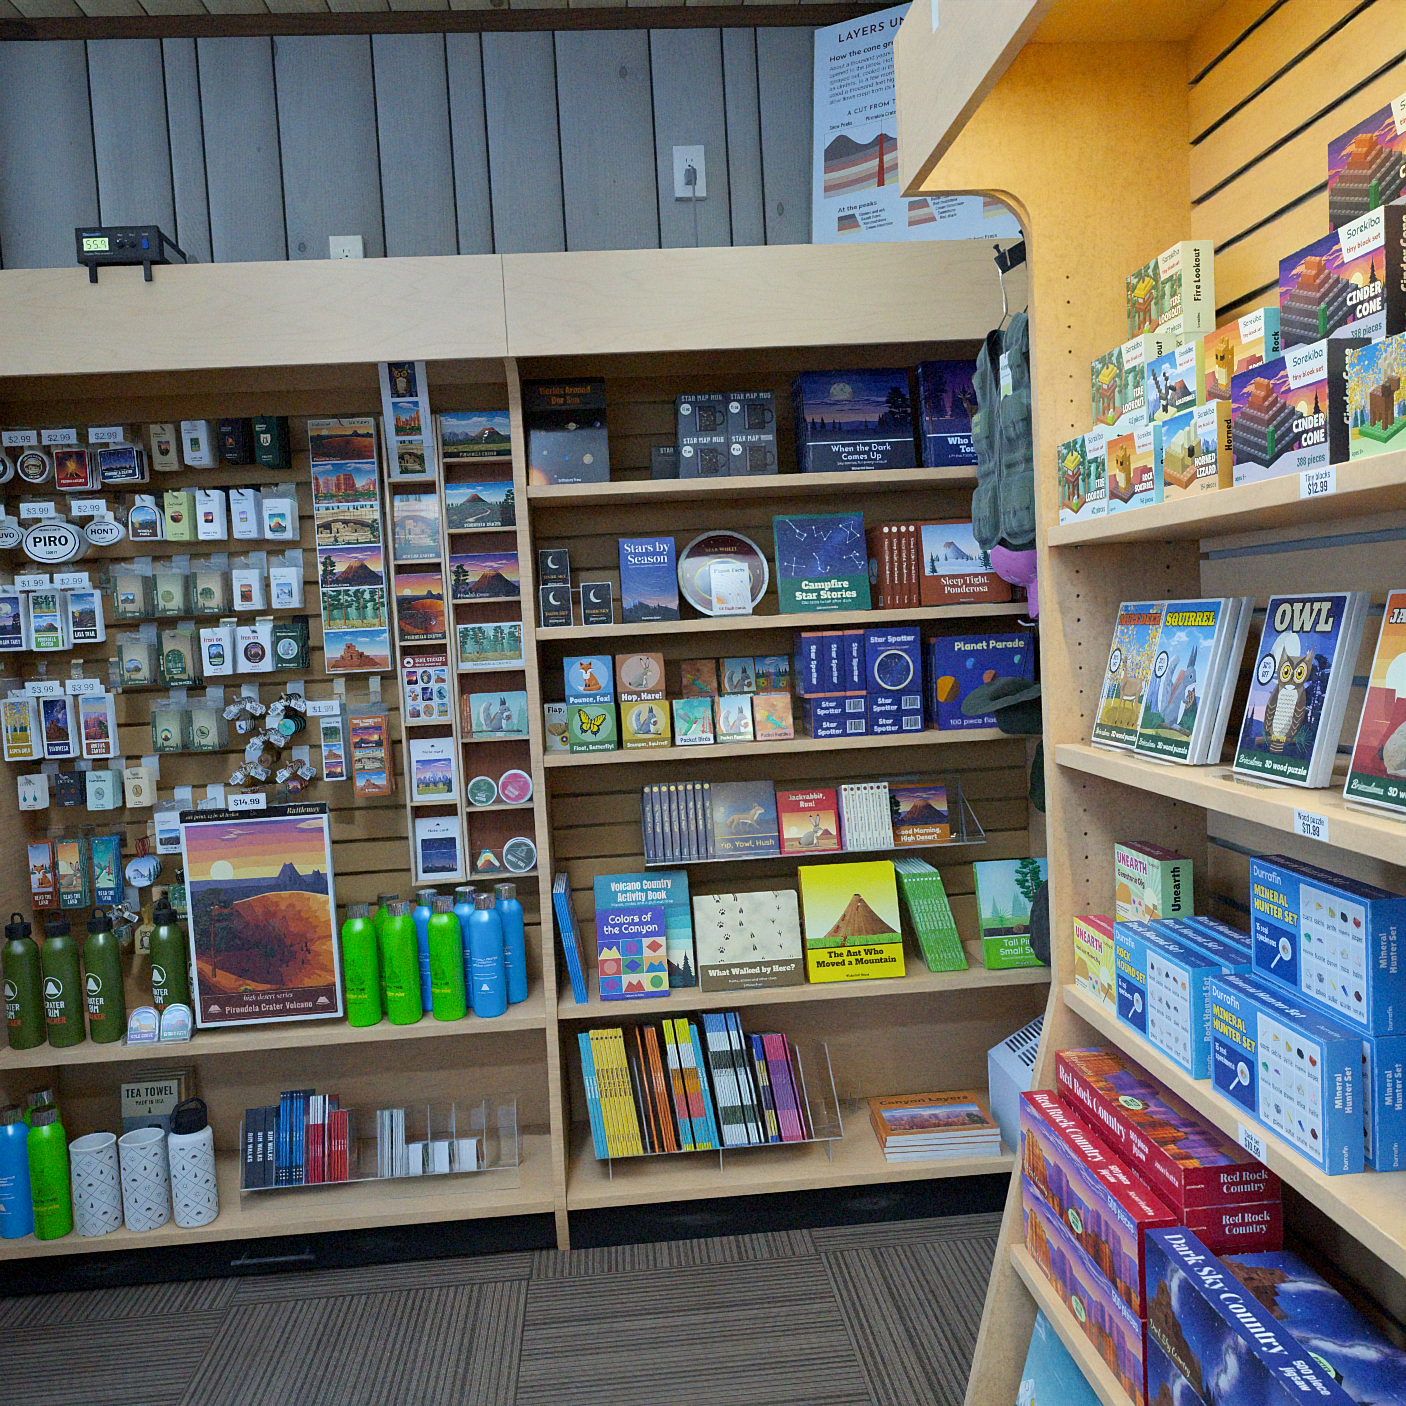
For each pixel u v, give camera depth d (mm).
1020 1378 1702
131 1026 2641
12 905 2720
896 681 2751
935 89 1430
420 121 2851
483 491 2784
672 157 2899
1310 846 1428
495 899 2939
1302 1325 1161
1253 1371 1068
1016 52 1208
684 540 2920
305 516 2863
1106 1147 1479
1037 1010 3043
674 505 2913
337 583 2811
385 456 2760
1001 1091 2789
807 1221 2662
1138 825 1666
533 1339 2305
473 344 2482
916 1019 3039
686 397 2669
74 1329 2423
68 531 2685
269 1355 2299
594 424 2720
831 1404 2068
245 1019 2640
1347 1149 1084
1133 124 1607
